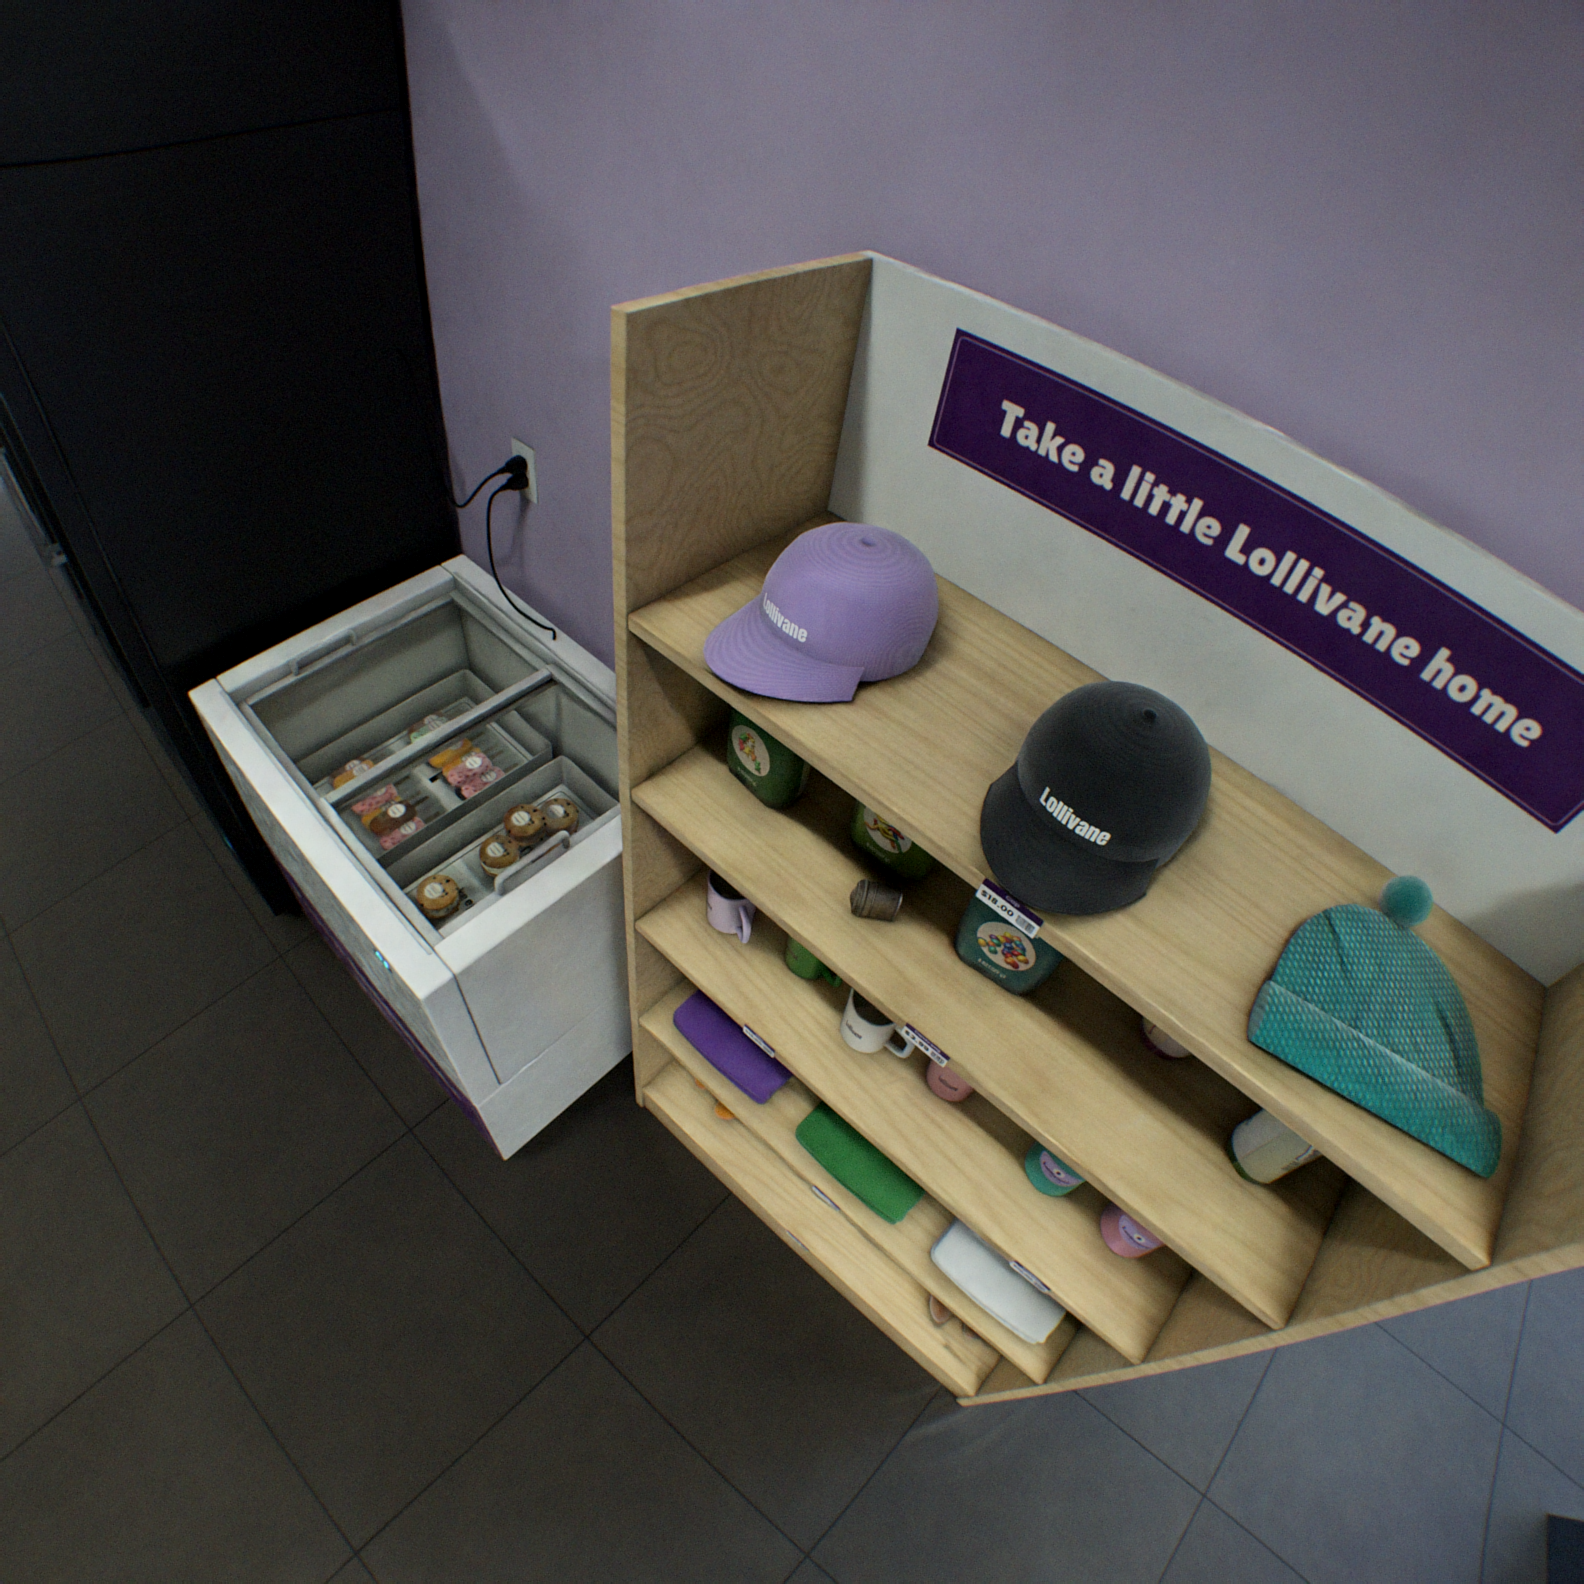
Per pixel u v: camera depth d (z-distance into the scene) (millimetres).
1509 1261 487
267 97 985
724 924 1263
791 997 1230
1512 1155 558
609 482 1359
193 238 1036
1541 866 629
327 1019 1930
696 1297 1653
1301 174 534
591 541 1488
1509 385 514
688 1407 1513
